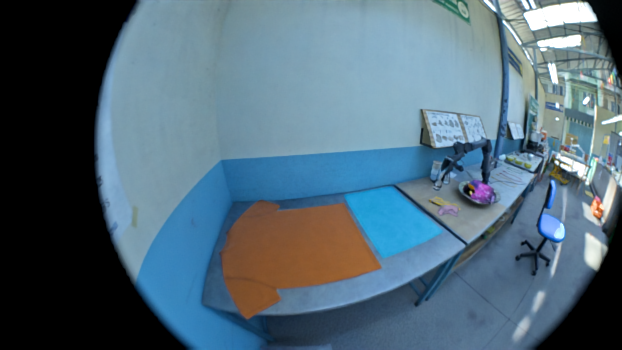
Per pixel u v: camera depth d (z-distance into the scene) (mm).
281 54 788
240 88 745
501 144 1901
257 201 912
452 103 1381
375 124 1130
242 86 747
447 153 1515
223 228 607
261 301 317
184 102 394
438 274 697
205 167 583
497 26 1504
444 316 674
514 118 2223
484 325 438
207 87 582
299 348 347
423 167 1421
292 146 955
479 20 1315
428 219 858
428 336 529
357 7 857
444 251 609
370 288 455
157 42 133
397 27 997
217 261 404
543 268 616
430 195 1118
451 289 921
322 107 967
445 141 1220
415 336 554
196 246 347
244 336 254
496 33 1513
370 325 691
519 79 2105
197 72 456
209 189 594
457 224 783
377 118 1124
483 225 732
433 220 846
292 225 760
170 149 313
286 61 811
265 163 911
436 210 936
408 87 1156
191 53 365
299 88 885
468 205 954
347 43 912
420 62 1142
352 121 1062
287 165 970
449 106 1372
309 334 563
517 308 406
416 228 789
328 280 476
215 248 464
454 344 383
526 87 2399
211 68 587
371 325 691
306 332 575
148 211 144
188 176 422
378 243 693
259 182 920
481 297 729
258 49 723
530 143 2443
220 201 695
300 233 713
